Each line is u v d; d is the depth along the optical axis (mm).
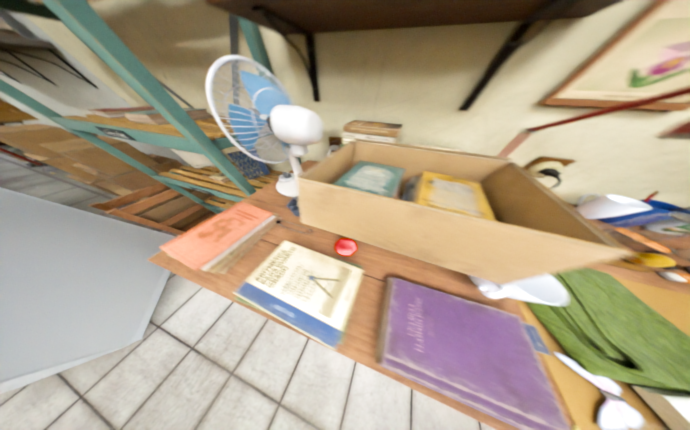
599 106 306
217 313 785
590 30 248
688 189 386
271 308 227
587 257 132
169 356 656
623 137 342
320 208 227
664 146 334
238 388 593
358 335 224
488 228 148
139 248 840
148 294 792
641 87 274
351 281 262
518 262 164
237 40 413
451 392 166
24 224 536
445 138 466
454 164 330
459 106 387
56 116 540
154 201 916
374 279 291
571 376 197
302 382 610
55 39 613
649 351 199
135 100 794
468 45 300
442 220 161
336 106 487
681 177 370
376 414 555
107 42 211
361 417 549
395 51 339
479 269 195
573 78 287
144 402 560
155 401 563
